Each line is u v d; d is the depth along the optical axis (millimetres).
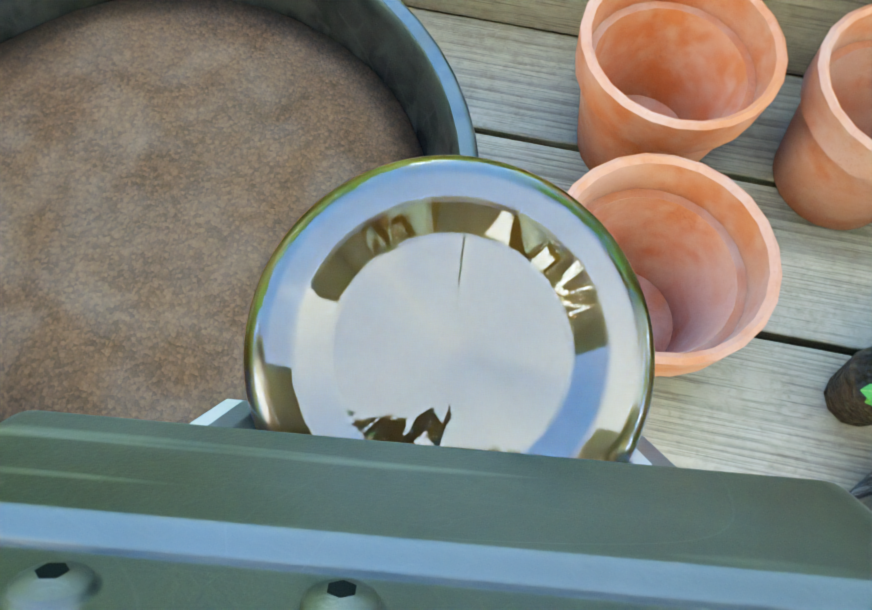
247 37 440
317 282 125
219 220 395
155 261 387
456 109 380
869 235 514
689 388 471
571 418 124
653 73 521
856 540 70
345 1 420
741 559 65
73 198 400
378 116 421
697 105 513
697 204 428
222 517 64
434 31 561
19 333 373
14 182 402
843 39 464
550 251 128
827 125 435
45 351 370
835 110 426
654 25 489
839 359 482
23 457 73
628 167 410
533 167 523
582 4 533
